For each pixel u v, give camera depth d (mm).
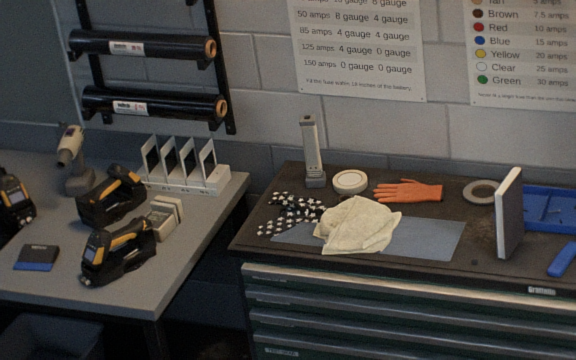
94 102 4432
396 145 4252
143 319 4005
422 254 3870
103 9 4366
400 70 4089
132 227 4114
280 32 4174
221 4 4194
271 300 4037
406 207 4083
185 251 4174
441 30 3971
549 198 4004
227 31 4242
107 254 4052
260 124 4396
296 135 4369
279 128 4378
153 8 4294
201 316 4979
